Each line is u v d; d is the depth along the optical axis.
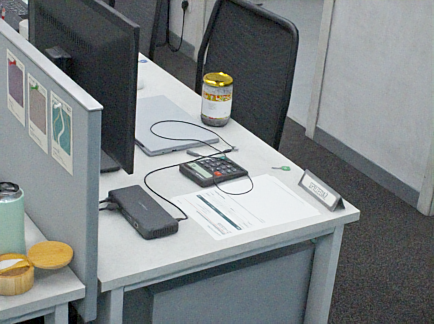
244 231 2.077
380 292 3.188
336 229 2.210
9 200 1.823
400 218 3.666
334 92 4.074
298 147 4.181
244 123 2.933
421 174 3.693
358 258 3.375
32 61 1.869
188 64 5.014
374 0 3.736
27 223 2.039
